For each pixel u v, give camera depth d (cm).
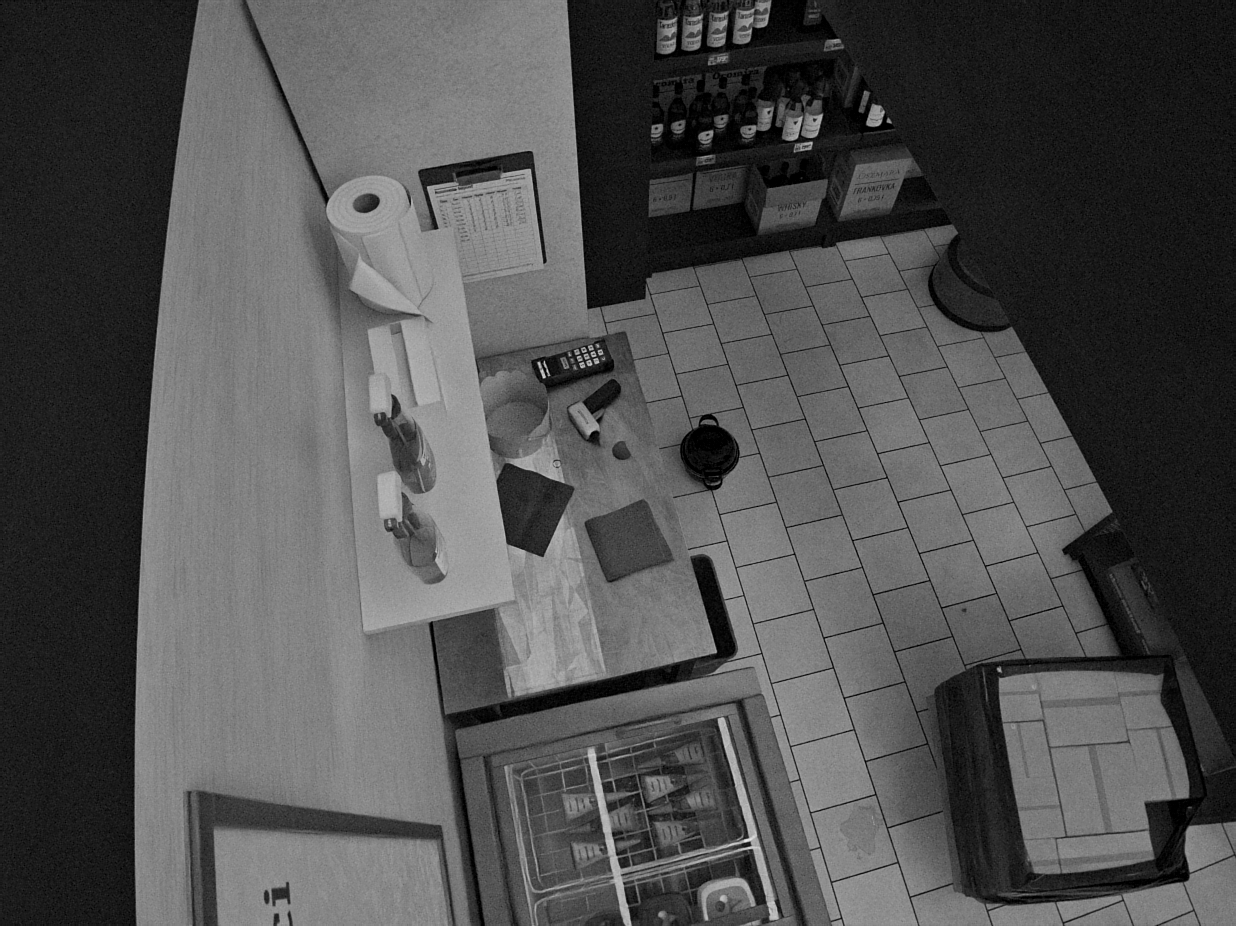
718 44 237.2
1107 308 50.1
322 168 139.7
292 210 122.0
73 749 43.9
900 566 267.8
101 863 43.7
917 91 66.8
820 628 257.6
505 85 133.9
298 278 118.6
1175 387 45.6
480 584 118.7
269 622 80.1
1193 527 46.2
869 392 301.0
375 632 116.5
